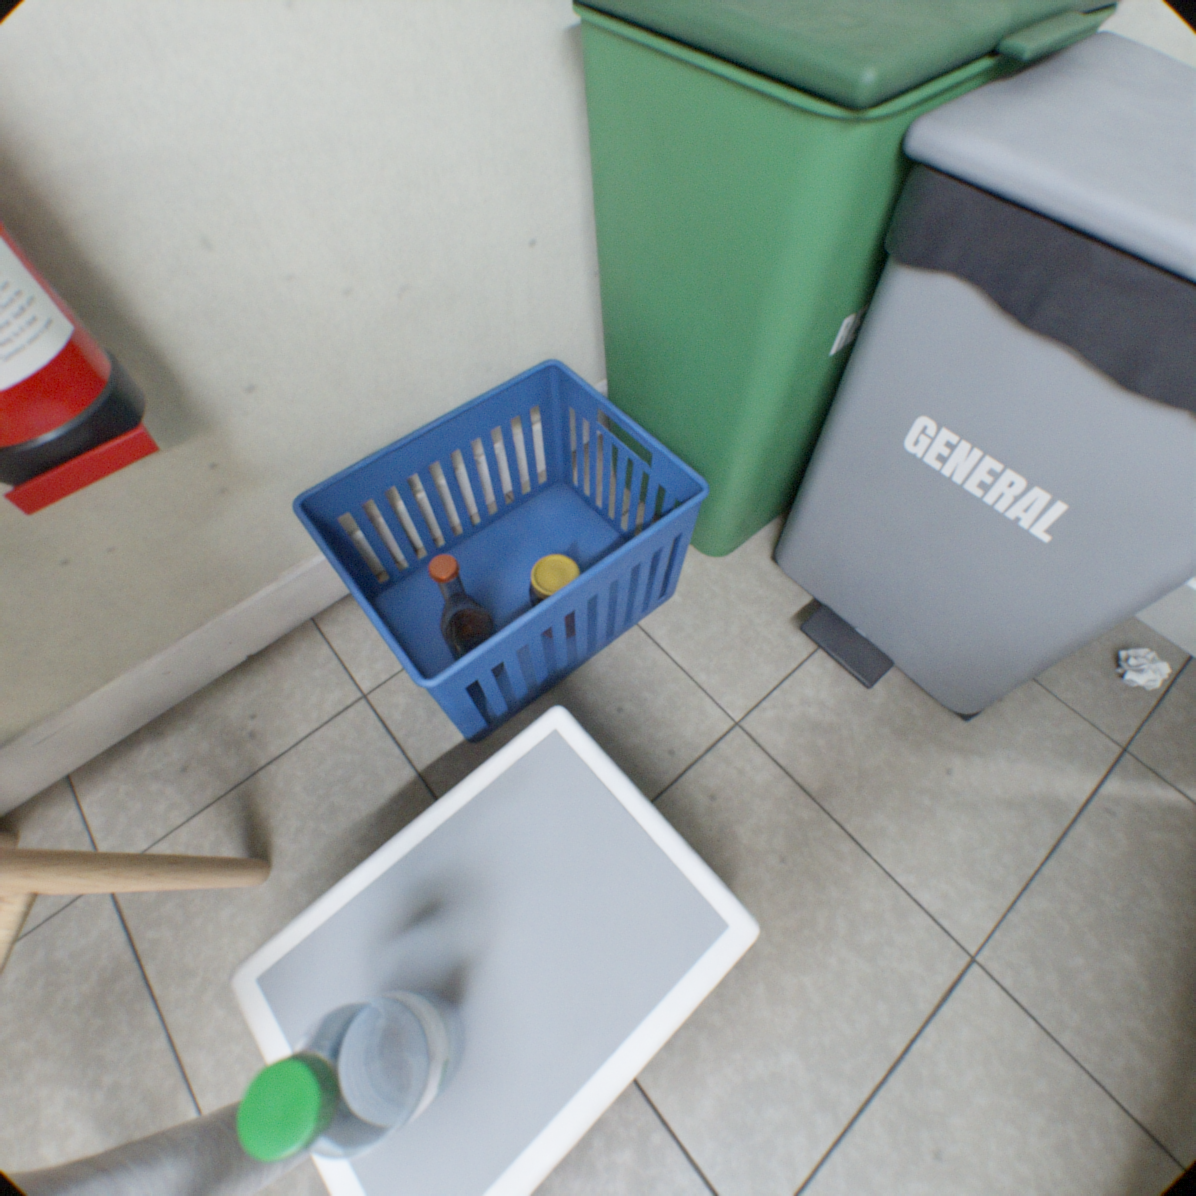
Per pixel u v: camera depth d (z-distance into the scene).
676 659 0.793
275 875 0.665
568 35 0.556
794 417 0.658
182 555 0.651
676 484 0.702
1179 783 0.701
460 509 0.839
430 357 0.697
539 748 0.511
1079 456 0.440
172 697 0.758
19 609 0.571
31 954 0.627
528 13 0.521
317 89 0.460
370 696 0.773
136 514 0.587
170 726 0.755
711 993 0.604
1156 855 0.662
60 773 0.717
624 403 0.786
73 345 0.374
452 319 0.682
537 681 0.723
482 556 0.876
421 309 0.647
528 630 0.603
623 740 0.739
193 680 0.763
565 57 0.568
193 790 0.714
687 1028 0.589
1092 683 0.766
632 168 0.531
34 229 0.407
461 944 0.437
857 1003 0.597
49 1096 0.564
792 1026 0.589
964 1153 0.537
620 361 0.734
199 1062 0.579
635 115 0.494
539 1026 0.411
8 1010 0.601
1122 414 0.403
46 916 0.646
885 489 0.600
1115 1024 0.584
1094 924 0.629
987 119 0.388
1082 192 0.348
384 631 0.570
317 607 0.828
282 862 0.672
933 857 0.665
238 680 0.786
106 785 0.718
